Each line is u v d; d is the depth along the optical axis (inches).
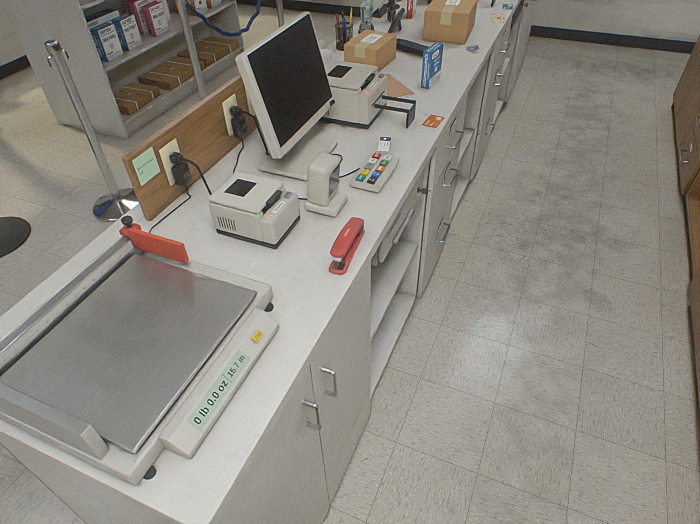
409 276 85.69
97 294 42.17
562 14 182.44
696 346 78.72
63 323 39.92
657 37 175.41
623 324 87.88
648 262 99.09
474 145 109.05
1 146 139.98
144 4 144.03
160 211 55.09
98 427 33.18
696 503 65.76
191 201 56.68
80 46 125.06
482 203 114.69
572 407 76.40
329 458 56.70
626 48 179.71
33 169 130.66
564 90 156.22
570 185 118.93
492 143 134.01
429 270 89.76
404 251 78.82
